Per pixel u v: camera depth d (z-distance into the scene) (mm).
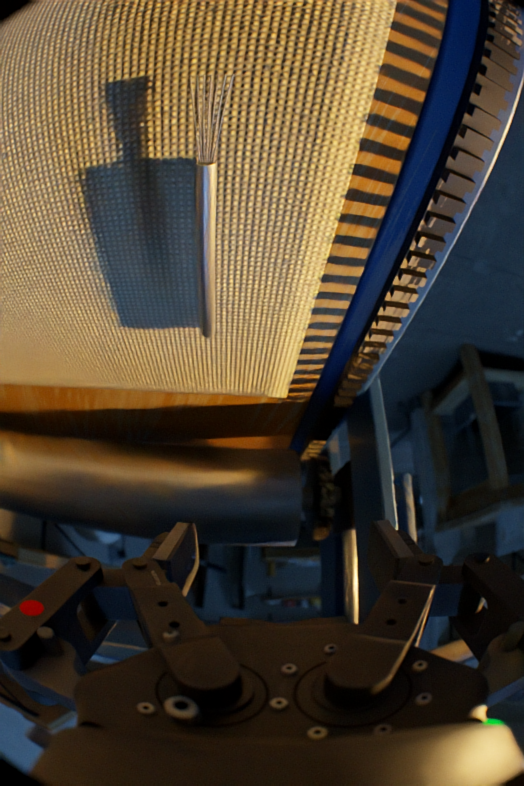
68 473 281
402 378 1933
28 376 252
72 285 171
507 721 1167
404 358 1760
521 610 54
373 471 273
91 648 71
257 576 3582
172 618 64
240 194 132
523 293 1269
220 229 148
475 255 1129
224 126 103
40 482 273
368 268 177
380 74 79
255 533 298
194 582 3354
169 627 60
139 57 67
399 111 93
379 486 258
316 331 217
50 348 220
